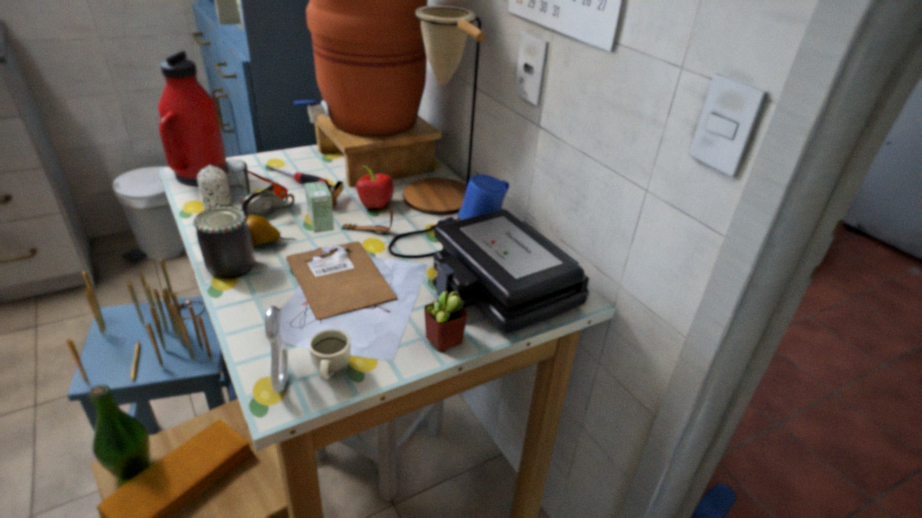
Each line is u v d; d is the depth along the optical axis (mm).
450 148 1523
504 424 1662
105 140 2324
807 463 1763
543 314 1000
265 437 801
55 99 2171
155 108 2350
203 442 1115
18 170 1899
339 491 1591
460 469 1668
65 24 2070
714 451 1099
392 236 1228
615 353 1142
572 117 1077
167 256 2398
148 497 1018
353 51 1235
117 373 1297
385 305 1038
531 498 1421
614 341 1135
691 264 922
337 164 1491
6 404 1770
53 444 1663
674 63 855
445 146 1544
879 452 1816
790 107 713
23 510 1508
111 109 2276
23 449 1648
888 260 2736
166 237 2346
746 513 1613
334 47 1244
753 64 752
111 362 1322
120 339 1383
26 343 1976
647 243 992
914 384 2072
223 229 1014
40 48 2074
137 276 2303
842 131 712
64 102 2189
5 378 1850
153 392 1319
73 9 2059
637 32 900
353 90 1286
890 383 2067
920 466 1787
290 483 937
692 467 1121
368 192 1277
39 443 1664
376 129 1357
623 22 918
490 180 1238
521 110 1209
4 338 1990
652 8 865
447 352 950
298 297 1043
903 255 2781
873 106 715
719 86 792
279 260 1133
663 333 1014
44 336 2007
